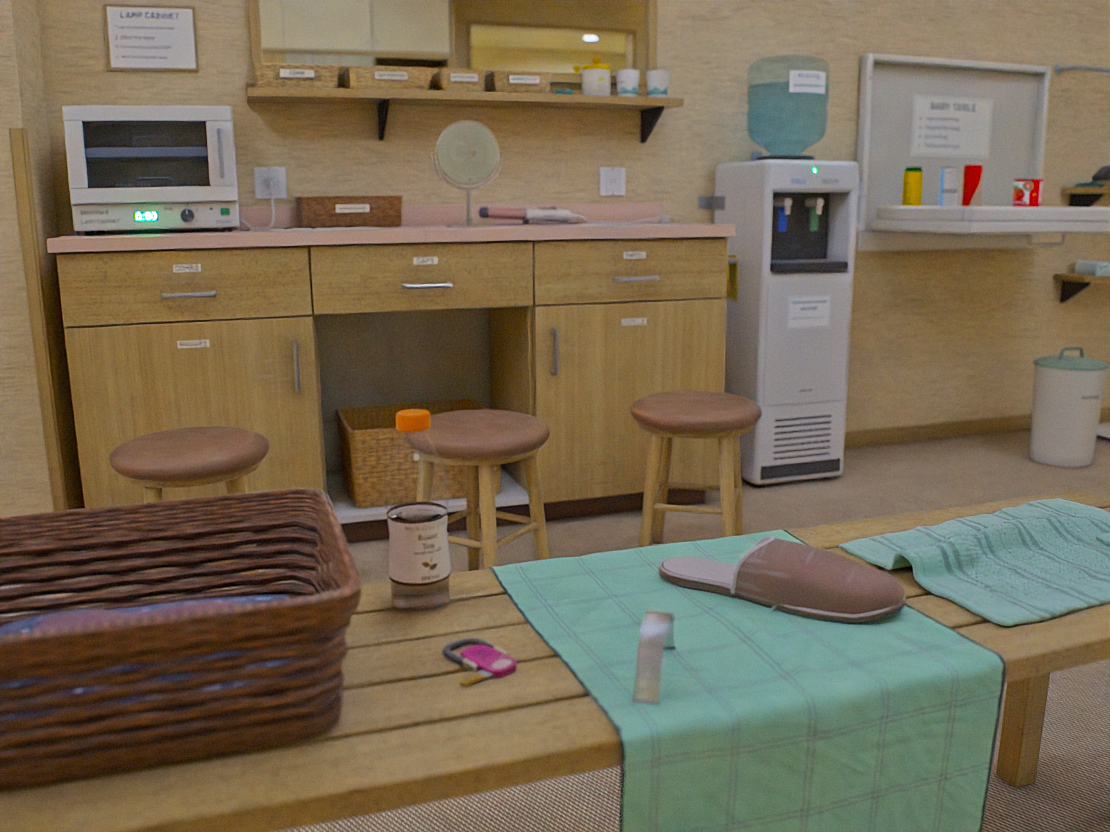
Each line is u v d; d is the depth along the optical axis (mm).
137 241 2107
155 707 700
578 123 2852
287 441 2315
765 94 3025
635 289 2523
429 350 2833
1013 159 3370
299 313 2263
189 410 2227
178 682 698
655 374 2592
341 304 2290
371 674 864
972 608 977
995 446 3406
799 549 998
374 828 1331
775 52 3006
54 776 690
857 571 972
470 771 720
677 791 780
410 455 2482
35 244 2144
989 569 1072
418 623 970
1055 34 3334
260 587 981
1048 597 1001
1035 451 3192
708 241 2562
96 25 2396
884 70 3132
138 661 684
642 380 2583
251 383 2260
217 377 2233
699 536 2512
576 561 1131
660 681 808
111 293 2122
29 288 2158
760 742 796
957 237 3311
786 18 2995
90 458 2178
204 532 958
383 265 2303
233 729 729
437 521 978
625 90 2760
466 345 2866
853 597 950
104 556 928
